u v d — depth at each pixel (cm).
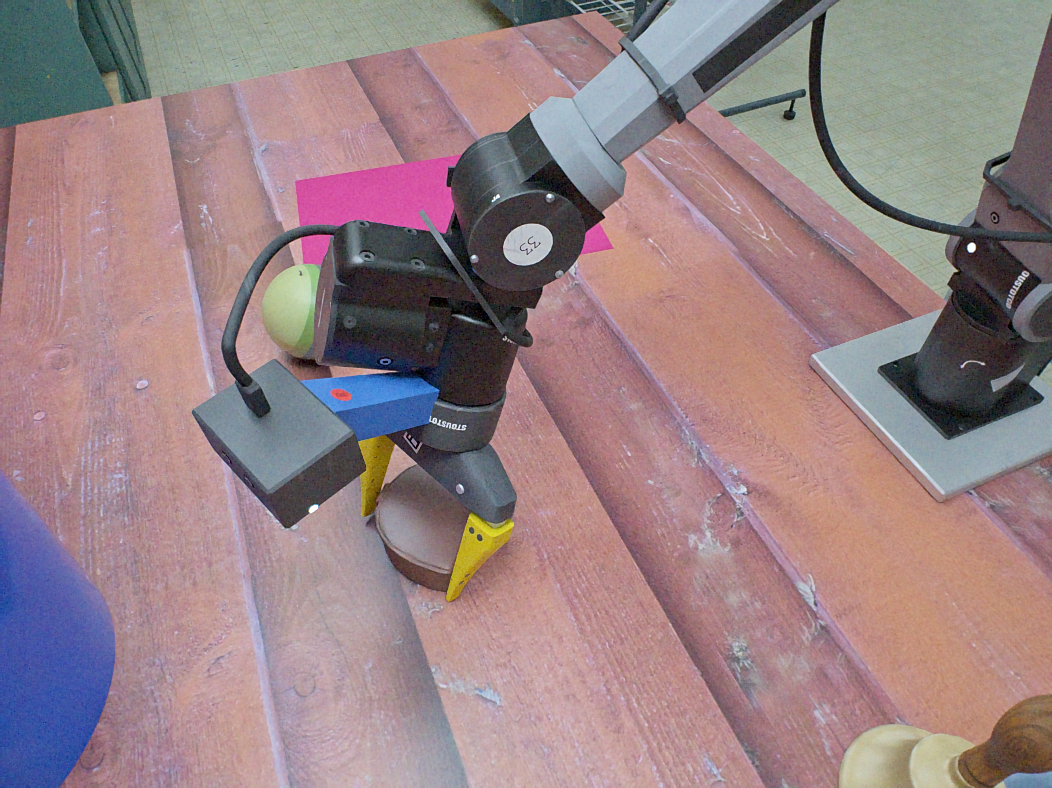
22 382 61.4
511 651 45.5
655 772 40.9
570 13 232.5
